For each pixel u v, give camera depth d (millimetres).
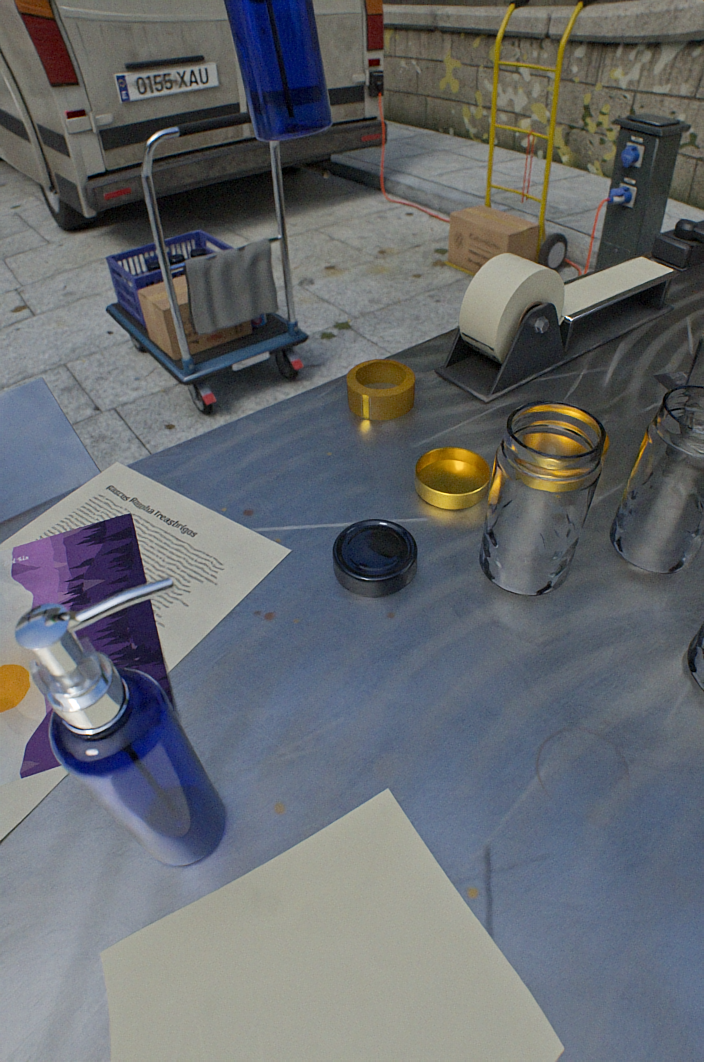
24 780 342
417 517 502
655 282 716
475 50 4209
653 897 293
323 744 362
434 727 369
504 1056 249
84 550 478
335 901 298
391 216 3562
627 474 538
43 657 195
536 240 2782
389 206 3702
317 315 2631
